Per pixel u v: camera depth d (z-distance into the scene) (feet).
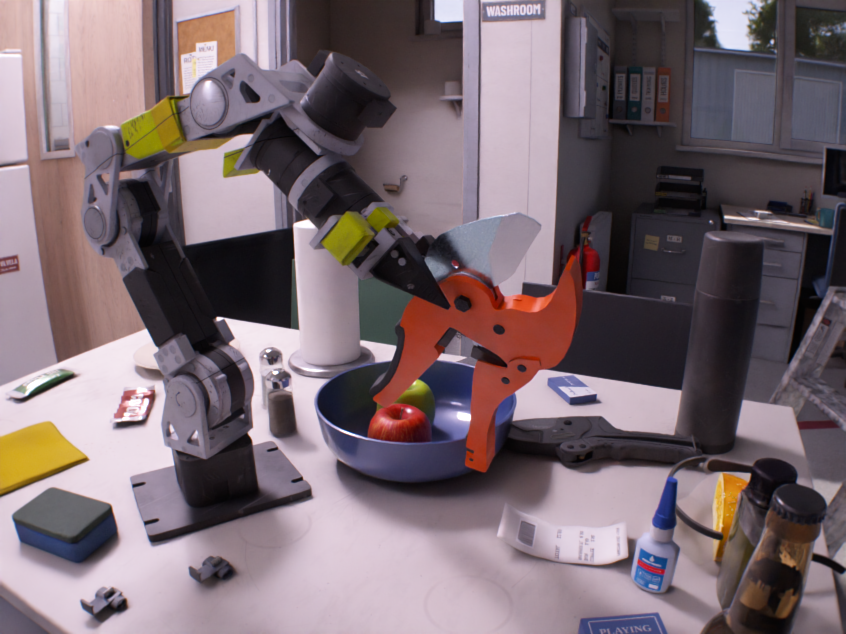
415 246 1.492
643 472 2.252
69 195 6.523
